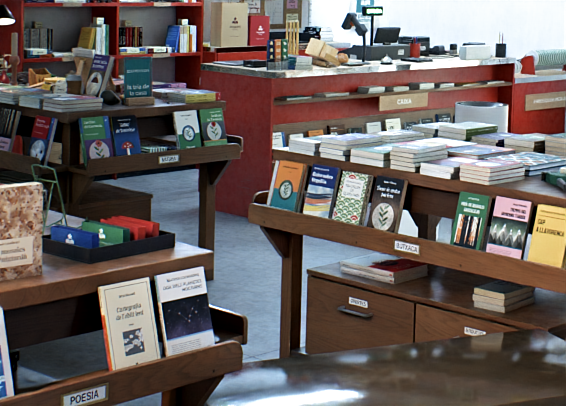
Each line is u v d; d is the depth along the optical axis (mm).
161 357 3241
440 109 9475
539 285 4165
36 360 5297
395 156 4694
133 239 3305
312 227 4789
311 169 5018
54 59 8964
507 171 4501
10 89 6352
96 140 5982
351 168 4837
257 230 7882
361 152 4788
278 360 3923
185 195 8911
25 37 8988
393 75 9089
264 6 10768
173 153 6217
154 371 3052
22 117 6202
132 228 3305
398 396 3641
